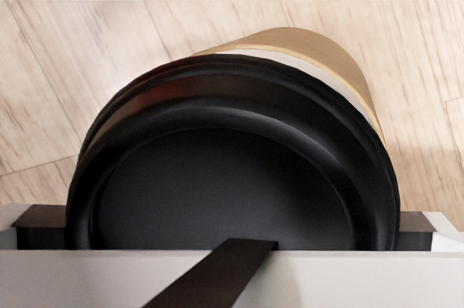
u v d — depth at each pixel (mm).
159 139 113
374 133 126
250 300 82
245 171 117
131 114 111
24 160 228
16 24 210
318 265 94
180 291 64
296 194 119
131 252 94
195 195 118
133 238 121
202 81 114
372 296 87
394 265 97
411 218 149
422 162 231
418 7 209
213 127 111
